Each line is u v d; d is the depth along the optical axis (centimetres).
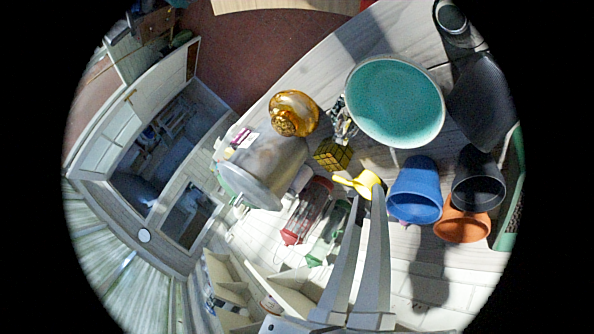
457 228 26.8
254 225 138.6
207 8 92.5
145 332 48.5
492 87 6.1
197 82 216.6
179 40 119.6
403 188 23.9
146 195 356.2
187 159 198.8
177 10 98.1
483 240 20.9
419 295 29.0
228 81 182.3
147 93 125.6
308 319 9.0
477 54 6.6
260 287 79.3
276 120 32.5
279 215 120.4
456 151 20.5
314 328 8.0
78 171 66.8
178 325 84.0
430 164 24.6
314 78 28.2
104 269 65.8
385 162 35.5
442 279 26.7
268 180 38.3
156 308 84.2
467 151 16.8
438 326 18.1
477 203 16.7
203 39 132.3
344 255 11.8
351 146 38.1
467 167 15.3
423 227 40.0
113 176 227.5
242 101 205.1
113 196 133.3
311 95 32.1
